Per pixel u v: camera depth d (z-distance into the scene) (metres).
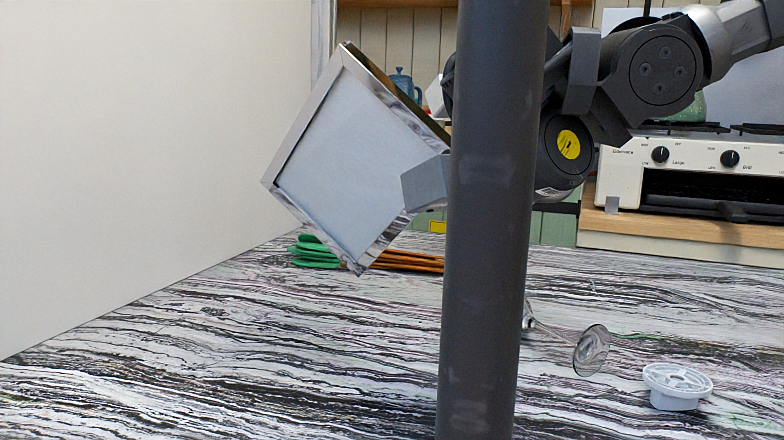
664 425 0.534
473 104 0.116
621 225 1.334
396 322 0.750
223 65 0.927
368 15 2.036
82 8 0.666
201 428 0.506
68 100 0.661
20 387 0.563
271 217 1.118
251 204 1.046
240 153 0.997
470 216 0.121
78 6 0.661
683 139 1.333
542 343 0.701
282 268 0.955
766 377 0.633
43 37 0.623
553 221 1.392
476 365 0.126
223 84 0.932
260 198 1.073
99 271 0.729
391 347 0.677
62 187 0.665
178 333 0.695
